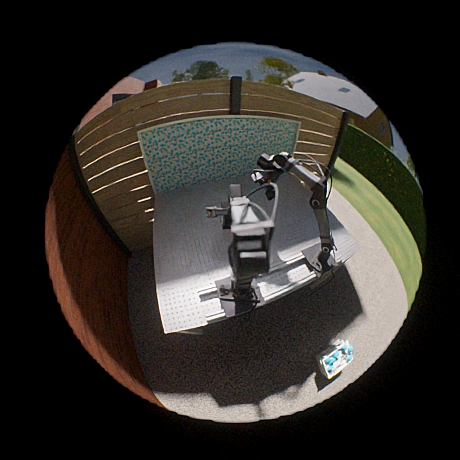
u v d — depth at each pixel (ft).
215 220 3.257
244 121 3.159
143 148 2.742
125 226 4.640
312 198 1.949
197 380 2.898
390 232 7.419
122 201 3.900
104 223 3.869
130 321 3.902
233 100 2.724
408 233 7.599
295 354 3.542
